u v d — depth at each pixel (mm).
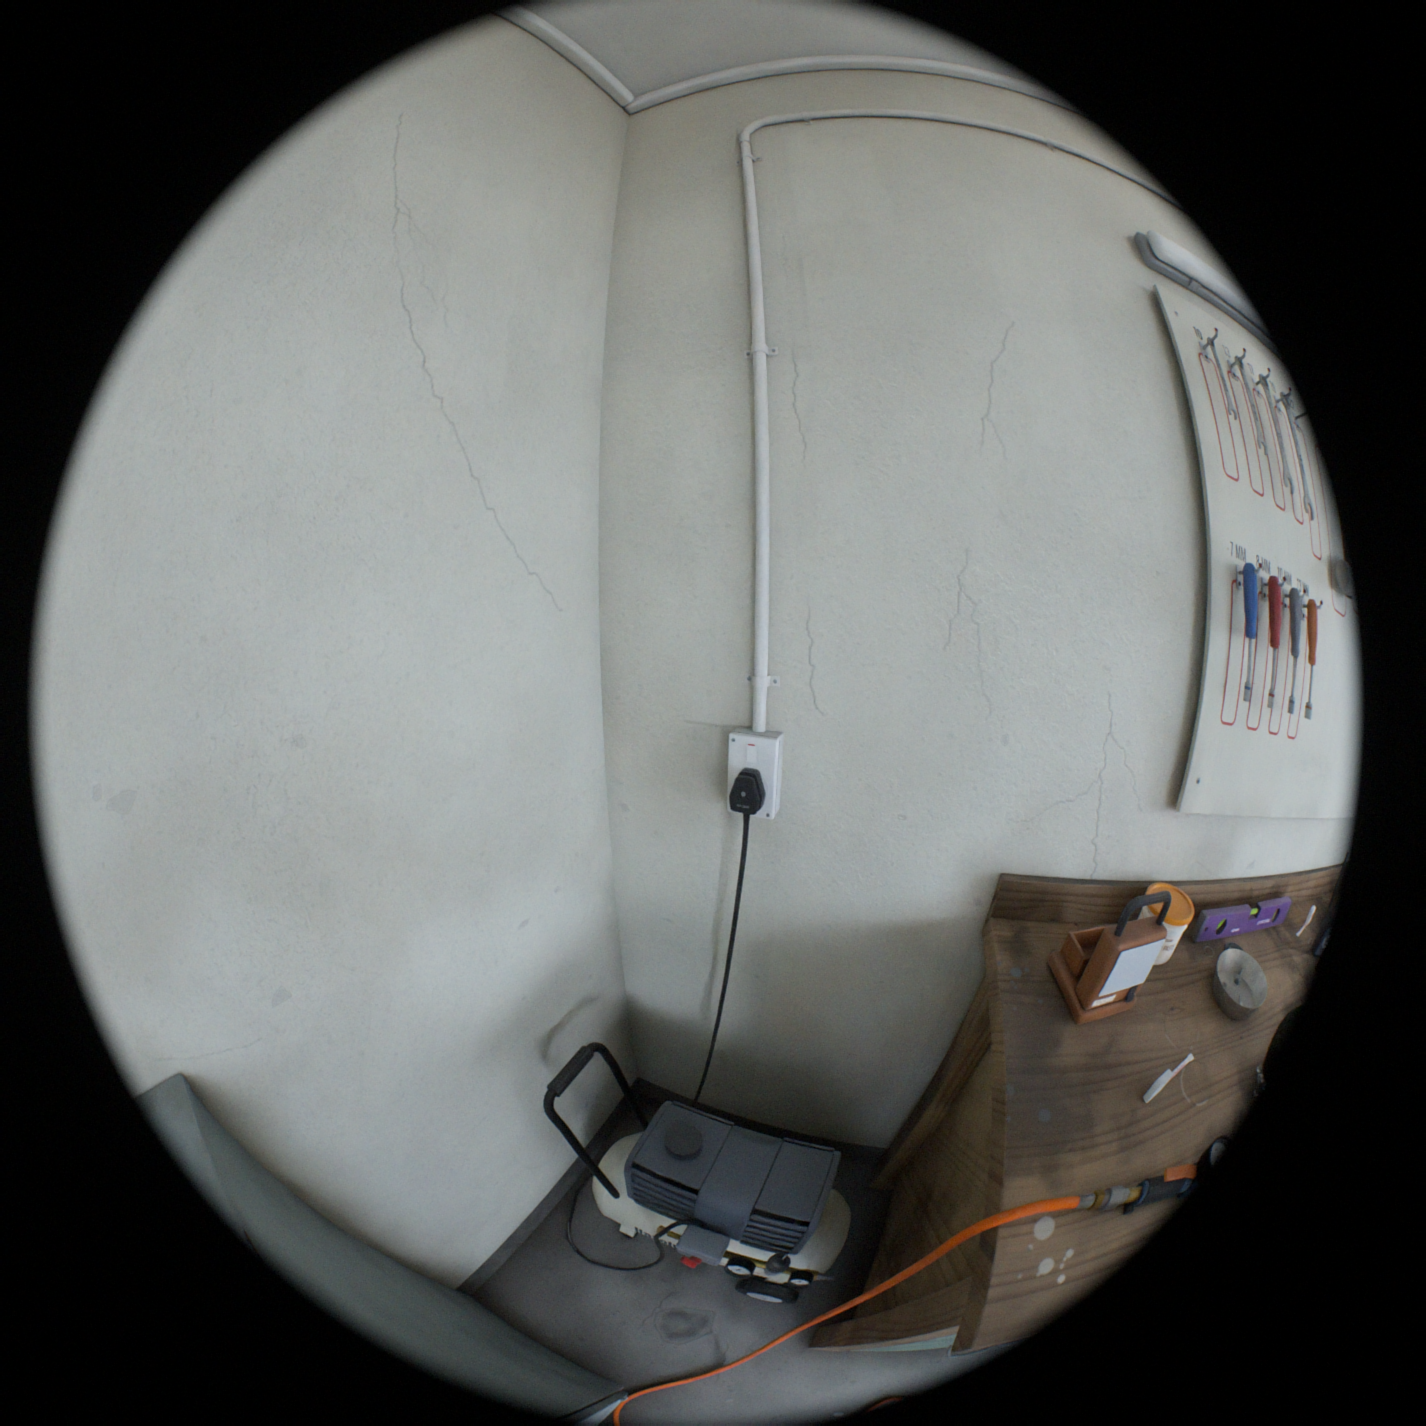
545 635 675
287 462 268
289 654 314
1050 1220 120
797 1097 852
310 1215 144
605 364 685
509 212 390
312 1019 304
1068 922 514
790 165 436
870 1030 732
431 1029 474
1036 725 524
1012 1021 382
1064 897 514
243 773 268
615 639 790
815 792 692
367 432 346
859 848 678
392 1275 173
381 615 415
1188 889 385
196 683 215
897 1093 734
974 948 617
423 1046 456
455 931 534
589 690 793
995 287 386
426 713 489
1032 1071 302
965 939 622
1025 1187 173
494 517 548
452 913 531
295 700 325
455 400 443
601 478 737
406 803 466
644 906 896
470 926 561
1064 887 513
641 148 516
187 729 207
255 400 207
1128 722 449
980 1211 260
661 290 608
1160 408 303
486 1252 442
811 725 674
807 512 610
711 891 815
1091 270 276
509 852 636
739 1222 432
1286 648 213
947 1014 656
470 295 403
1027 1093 278
